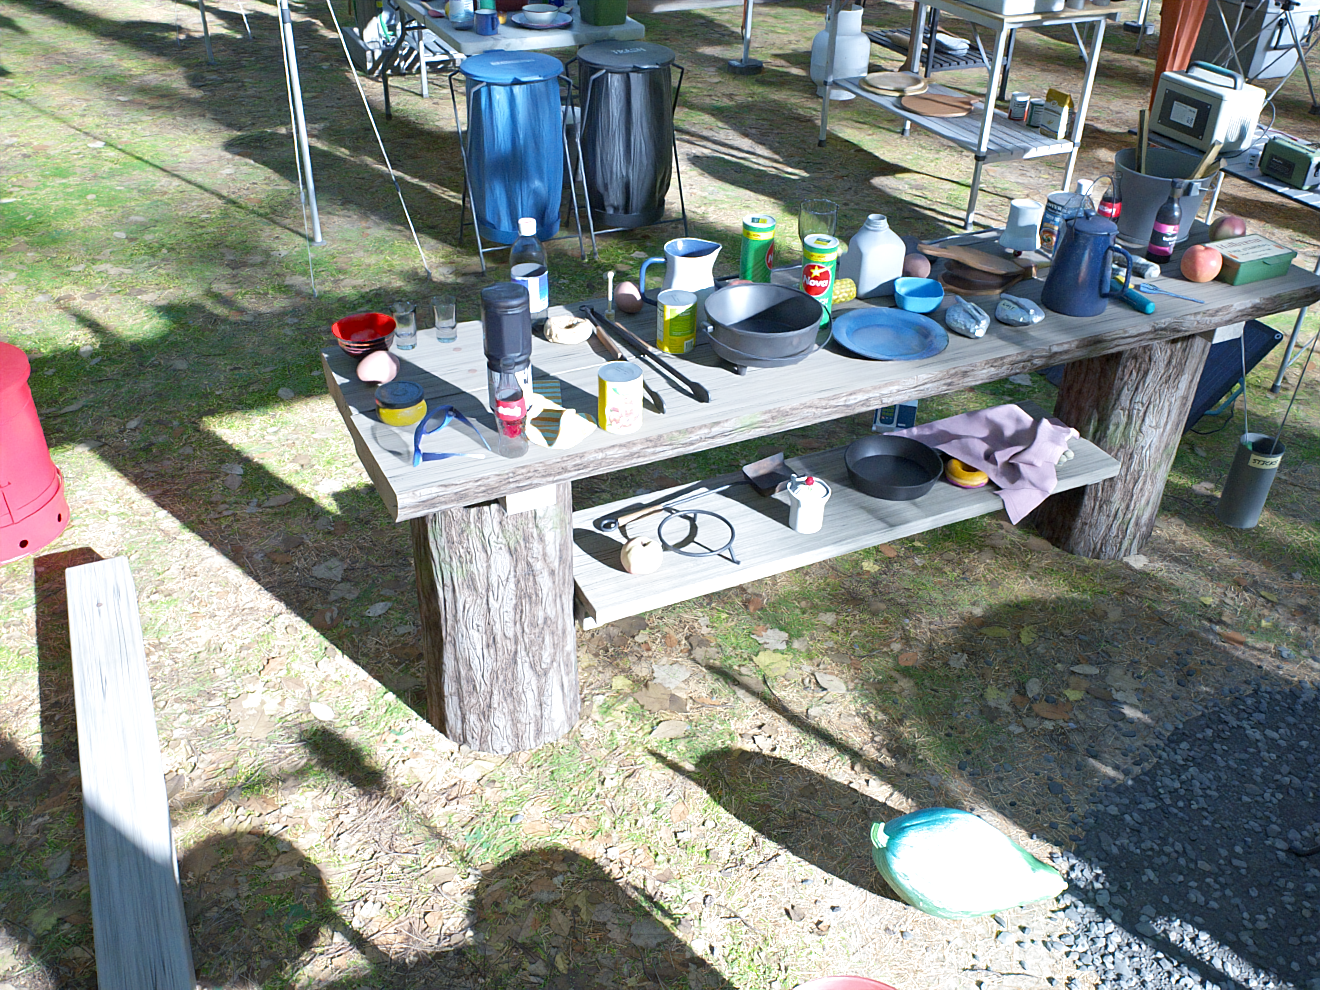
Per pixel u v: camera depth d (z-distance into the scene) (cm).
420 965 205.9
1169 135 398.6
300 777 240.5
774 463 276.9
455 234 475.9
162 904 204.5
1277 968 209.0
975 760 248.8
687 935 212.3
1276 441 304.3
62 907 213.3
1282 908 219.5
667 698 261.5
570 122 513.6
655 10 807.5
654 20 786.5
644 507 264.7
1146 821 236.1
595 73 433.1
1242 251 264.1
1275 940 213.8
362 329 226.1
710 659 272.4
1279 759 250.7
